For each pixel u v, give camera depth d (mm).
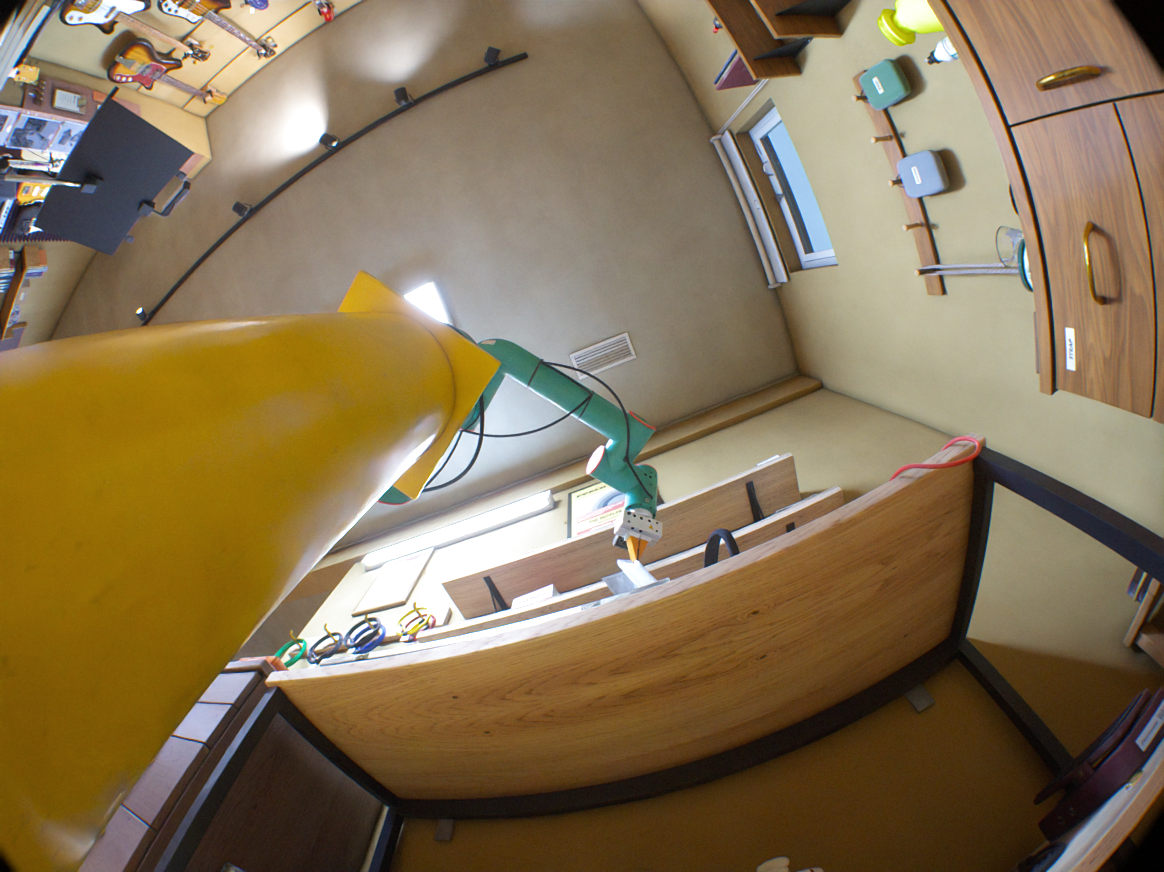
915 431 1211
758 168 1682
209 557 94
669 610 461
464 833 579
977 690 402
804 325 1927
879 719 490
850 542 435
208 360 117
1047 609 402
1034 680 324
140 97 997
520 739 547
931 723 417
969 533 432
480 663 492
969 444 403
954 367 960
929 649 511
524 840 543
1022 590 482
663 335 2173
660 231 2005
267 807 423
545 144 1865
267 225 1956
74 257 1641
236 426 118
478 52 1667
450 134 1839
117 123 351
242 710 506
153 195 601
